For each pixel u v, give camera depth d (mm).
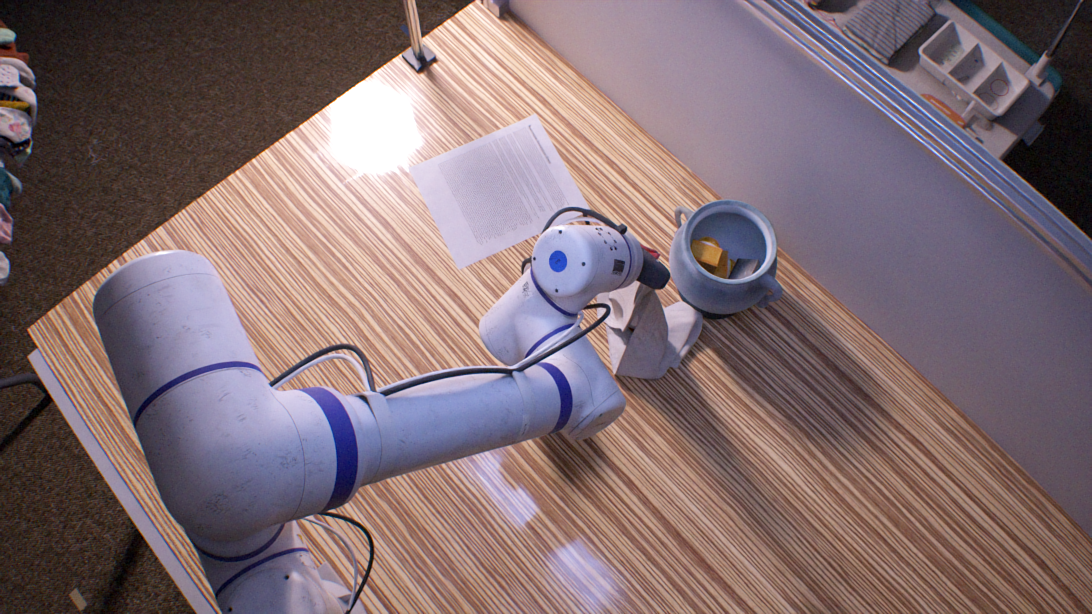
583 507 1651
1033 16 3251
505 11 2139
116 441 1693
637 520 1642
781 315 1818
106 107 3024
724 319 1813
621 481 1672
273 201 1920
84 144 2960
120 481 1664
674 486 1669
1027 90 2169
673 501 1657
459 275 1850
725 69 1649
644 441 1704
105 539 2414
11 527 2416
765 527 1639
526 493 1660
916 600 1584
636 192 1939
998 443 1703
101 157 2938
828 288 1836
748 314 1819
